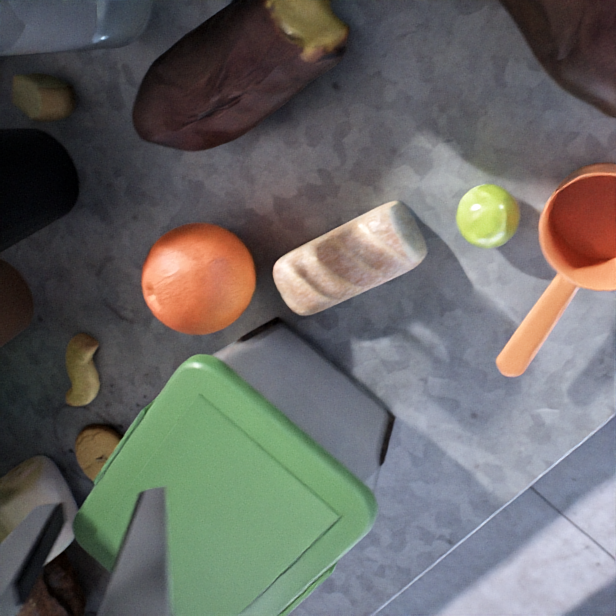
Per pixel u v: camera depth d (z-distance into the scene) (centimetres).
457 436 43.3
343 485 34.9
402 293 41.2
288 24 32.7
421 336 41.8
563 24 28.6
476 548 158.3
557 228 36.7
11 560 16.8
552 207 36.0
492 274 39.1
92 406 52.6
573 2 27.9
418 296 41.0
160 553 16.9
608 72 28.4
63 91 42.3
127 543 17.4
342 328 43.4
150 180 44.2
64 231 47.8
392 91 37.4
